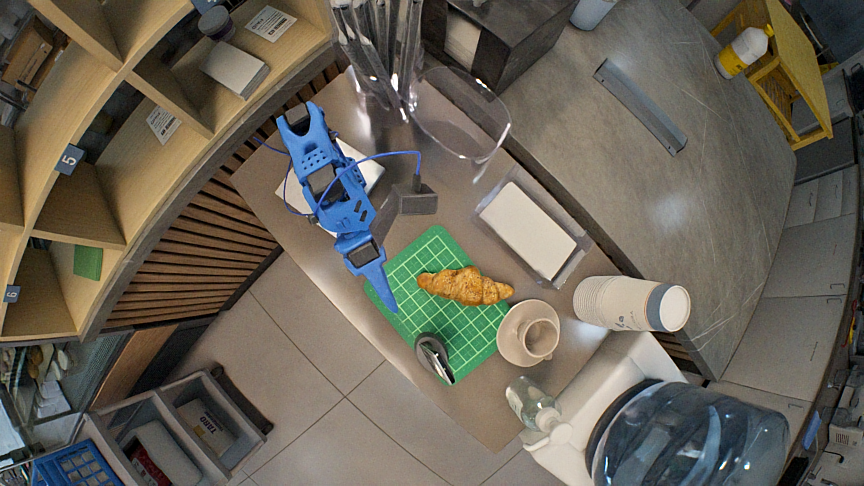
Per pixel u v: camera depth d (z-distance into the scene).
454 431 1.346
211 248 0.928
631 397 0.453
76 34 0.204
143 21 0.316
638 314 0.375
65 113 0.296
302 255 0.574
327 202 0.449
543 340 0.518
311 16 0.586
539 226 0.557
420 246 0.575
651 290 0.366
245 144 0.719
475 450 1.329
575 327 0.556
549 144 0.599
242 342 1.401
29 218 0.270
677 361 0.707
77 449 0.438
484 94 0.597
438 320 0.556
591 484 0.439
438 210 0.588
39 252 0.497
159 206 0.570
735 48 0.546
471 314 0.557
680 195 0.587
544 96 0.616
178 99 0.487
